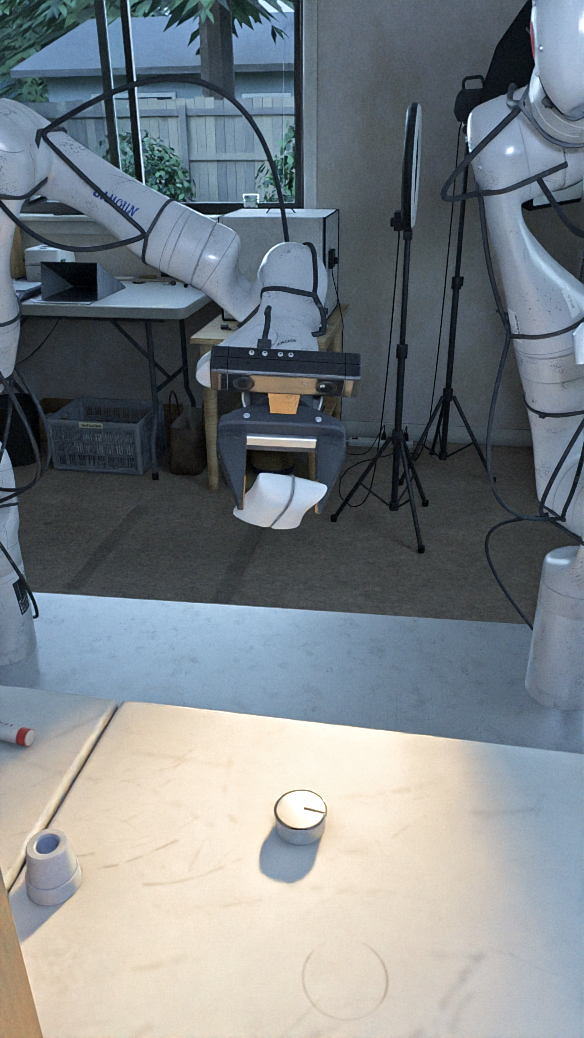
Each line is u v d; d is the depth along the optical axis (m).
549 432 0.880
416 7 3.006
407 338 3.562
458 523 2.960
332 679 1.093
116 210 0.769
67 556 2.757
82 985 0.600
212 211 3.564
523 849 0.710
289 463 3.305
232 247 0.794
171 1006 0.585
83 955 0.622
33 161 0.758
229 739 0.843
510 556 2.726
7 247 0.796
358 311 3.550
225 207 3.580
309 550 2.780
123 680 1.095
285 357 0.642
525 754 0.819
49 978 0.606
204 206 3.595
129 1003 0.588
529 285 0.748
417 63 3.086
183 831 0.732
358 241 3.418
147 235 0.775
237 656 1.143
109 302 3.079
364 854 0.707
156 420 3.312
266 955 0.621
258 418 0.678
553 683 1.018
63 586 2.573
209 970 0.610
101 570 2.666
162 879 0.685
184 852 0.711
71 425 3.347
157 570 2.662
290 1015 0.578
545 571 0.982
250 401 0.748
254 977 0.605
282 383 0.647
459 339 3.521
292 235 3.015
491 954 0.620
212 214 3.566
